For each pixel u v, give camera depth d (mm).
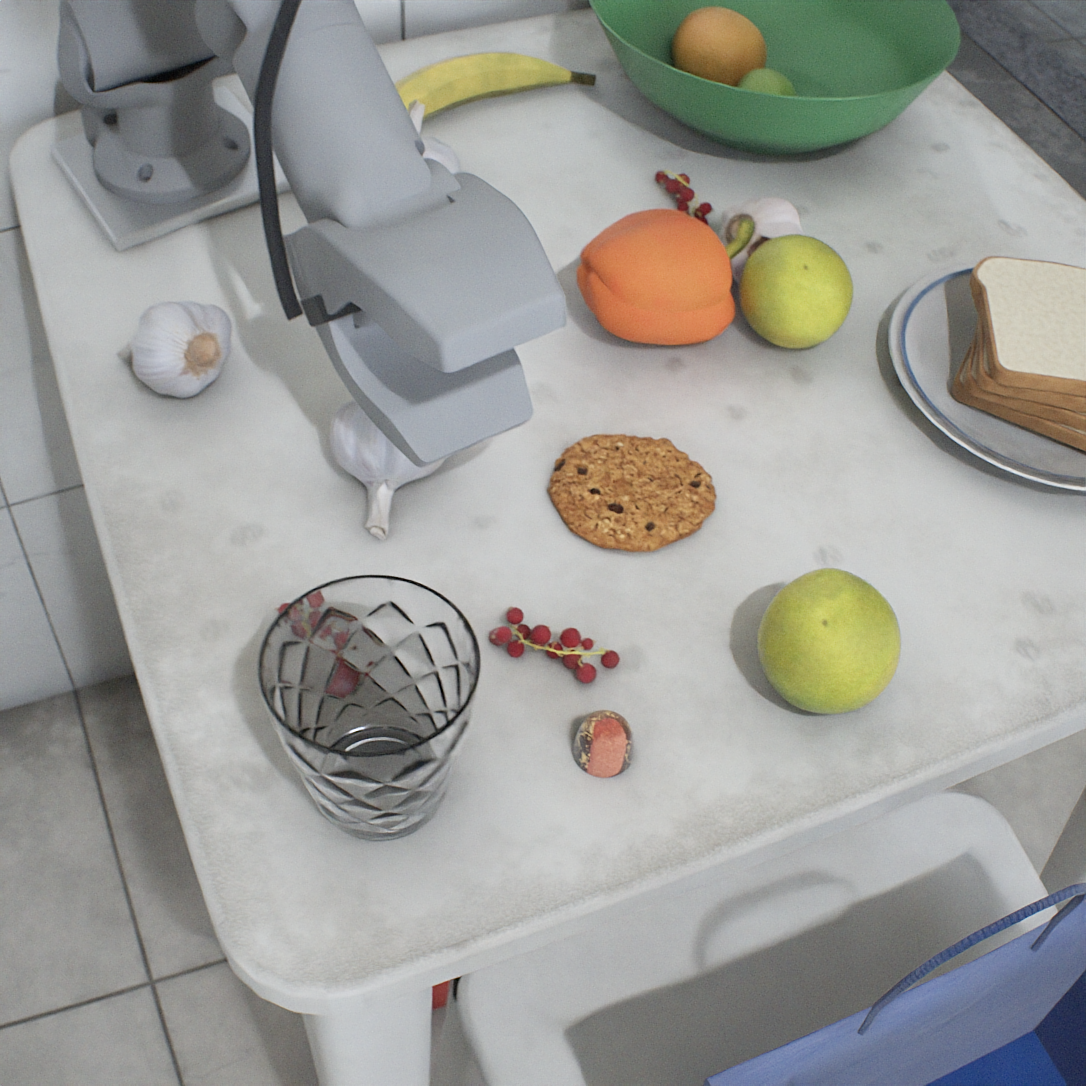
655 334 798
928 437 789
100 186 898
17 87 975
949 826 935
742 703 669
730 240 847
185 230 885
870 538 739
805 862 915
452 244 597
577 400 796
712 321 805
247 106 981
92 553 1362
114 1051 1244
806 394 807
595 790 636
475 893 601
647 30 1006
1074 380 749
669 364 818
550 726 657
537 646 671
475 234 602
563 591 708
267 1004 1284
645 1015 844
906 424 795
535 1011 843
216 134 901
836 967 867
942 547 737
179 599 696
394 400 652
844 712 644
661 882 611
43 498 1283
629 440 767
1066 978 756
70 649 1451
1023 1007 761
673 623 698
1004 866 916
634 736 655
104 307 835
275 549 719
